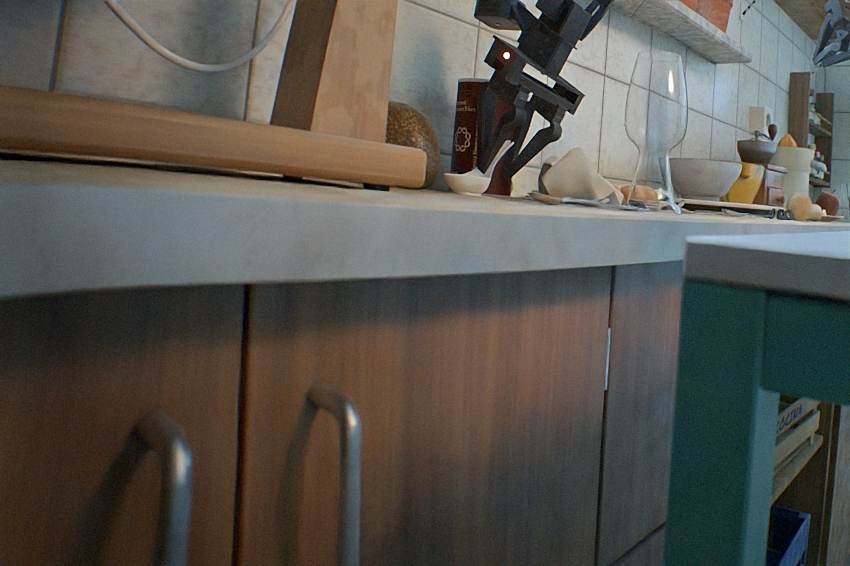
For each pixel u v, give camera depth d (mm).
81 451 188
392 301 308
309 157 340
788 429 1304
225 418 229
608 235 417
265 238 213
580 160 689
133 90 442
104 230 166
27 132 225
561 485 433
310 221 230
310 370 265
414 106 705
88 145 242
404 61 690
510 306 387
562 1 619
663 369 566
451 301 344
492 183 679
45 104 229
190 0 478
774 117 1814
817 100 2204
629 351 514
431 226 285
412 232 275
